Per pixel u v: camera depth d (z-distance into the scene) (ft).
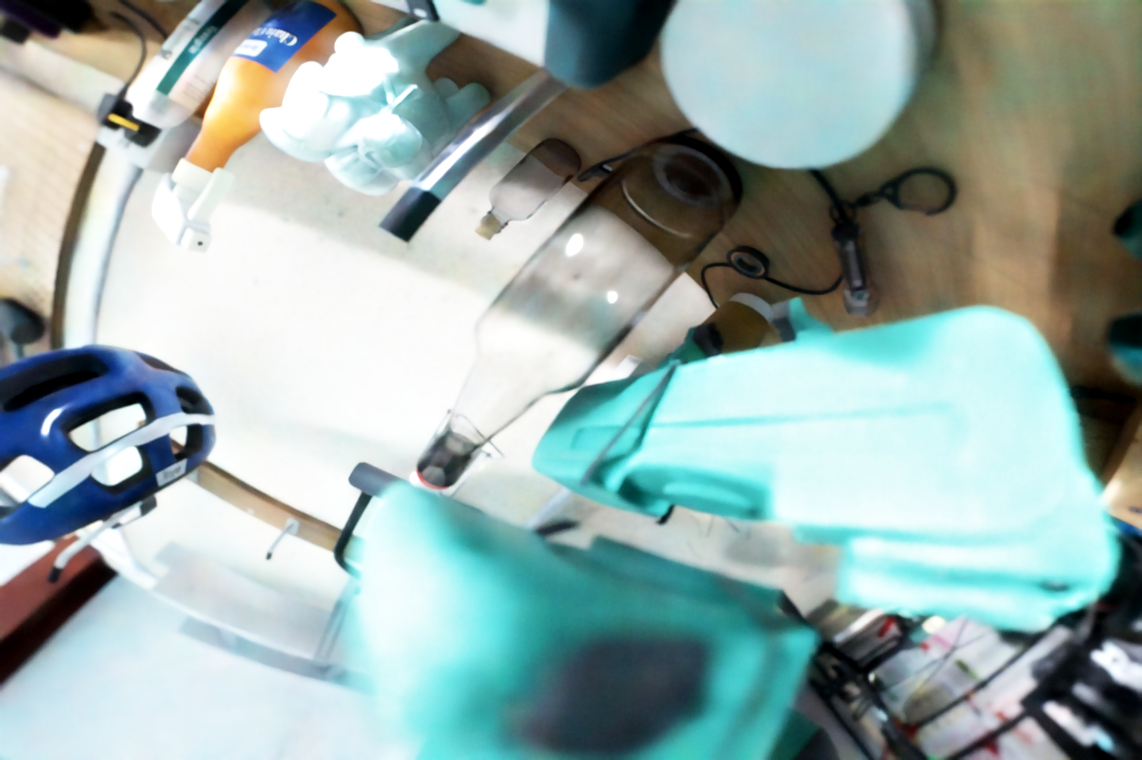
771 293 0.652
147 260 0.558
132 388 0.387
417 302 0.944
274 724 1.009
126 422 0.746
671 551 1.819
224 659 1.235
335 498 1.181
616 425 0.432
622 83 0.287
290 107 0.221
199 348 0.777
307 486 1.127
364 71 0.230
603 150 0.492
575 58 0.178
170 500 0.963
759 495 0.229
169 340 0.717
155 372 0.477
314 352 0.923
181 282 0.654
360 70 0.227
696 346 0.498
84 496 0.222
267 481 1.072
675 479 0.280
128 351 0.411
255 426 0.965
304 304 0.847
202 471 0.913
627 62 0.192
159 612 1.098
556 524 0.299
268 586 1.359
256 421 0.958
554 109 0.416
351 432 1.076
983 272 0.183
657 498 0.397
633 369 1.063
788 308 0.368
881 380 0.188
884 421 0.175
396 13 0.212
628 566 0.207
